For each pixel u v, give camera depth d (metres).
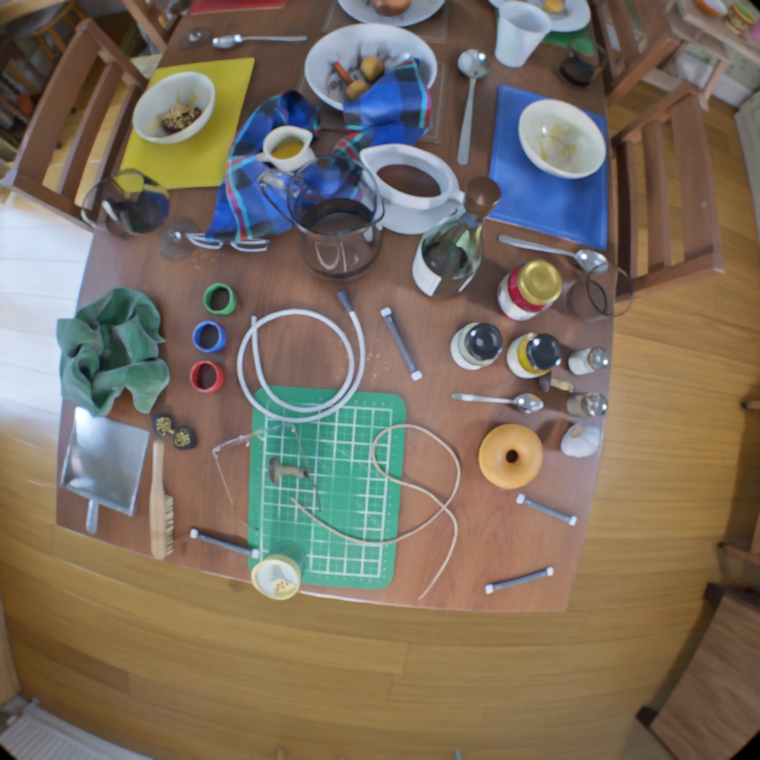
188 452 0.675
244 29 0.726
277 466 0.643
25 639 1.351
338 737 1.350
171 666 1.363
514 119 0.708
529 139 0.687
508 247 0.699
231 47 0.722
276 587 0.570
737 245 1.481
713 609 1.384
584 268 0.691
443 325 0.690
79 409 0.676
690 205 0.577
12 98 1.345
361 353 0.681
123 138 0.783
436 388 0.684
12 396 1.420
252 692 1.361
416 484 0.675
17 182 0.529
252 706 1.356
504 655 1.378
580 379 0.687
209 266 0.693
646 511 1.413
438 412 0.682
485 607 0.663
